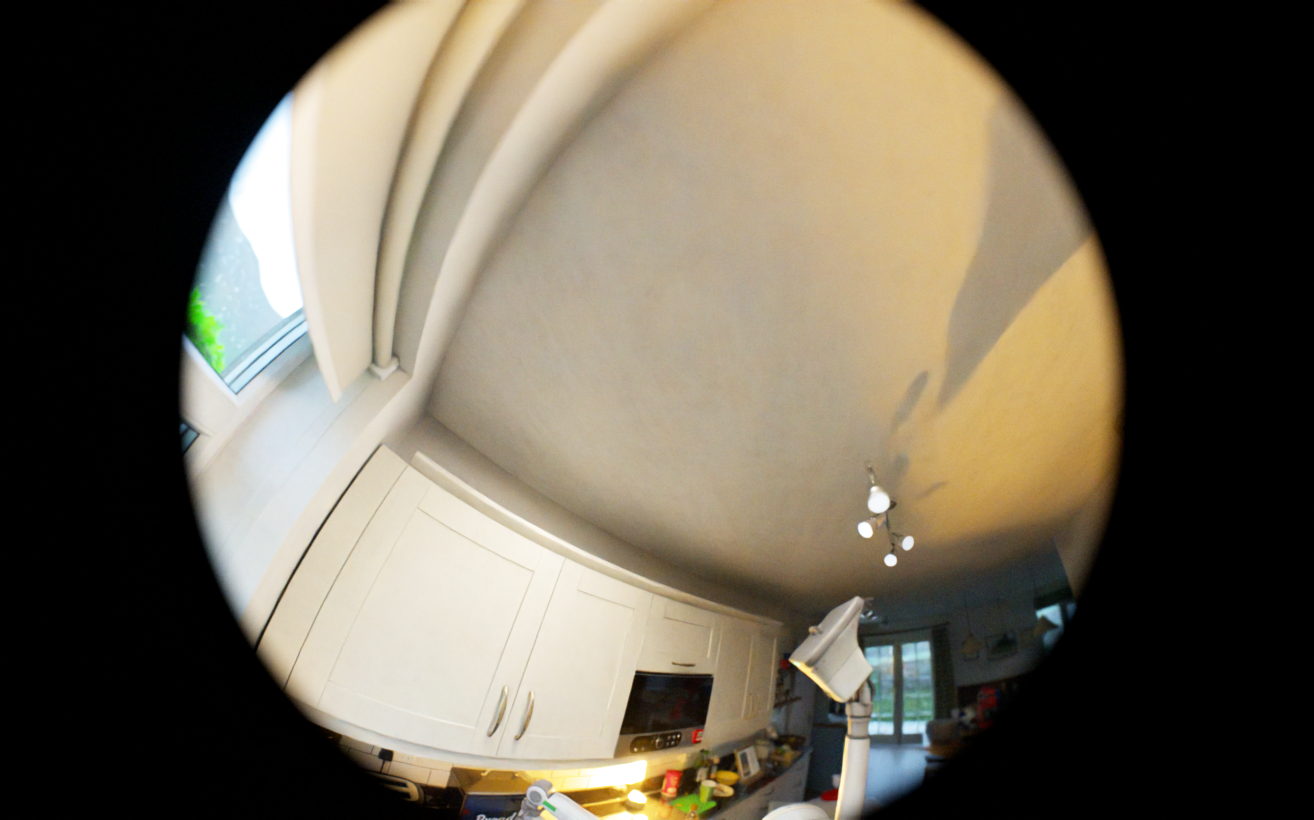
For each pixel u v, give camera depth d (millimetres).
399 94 119
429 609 533
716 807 647
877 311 393
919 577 1362
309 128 74
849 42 155
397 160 182
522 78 164
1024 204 181
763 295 434
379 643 396
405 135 164
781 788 932
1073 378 285
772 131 266
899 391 482
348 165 134
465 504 734
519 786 441
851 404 538
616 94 267
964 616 2597
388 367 494
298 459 317
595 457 911
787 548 1173
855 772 212
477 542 713
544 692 616
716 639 1223
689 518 1102
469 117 191
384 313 356
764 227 360
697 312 485
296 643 242
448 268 351
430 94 137
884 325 405
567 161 343
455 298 473
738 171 315
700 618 1213
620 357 595
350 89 80
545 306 542
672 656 1000
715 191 341
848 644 390
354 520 484
